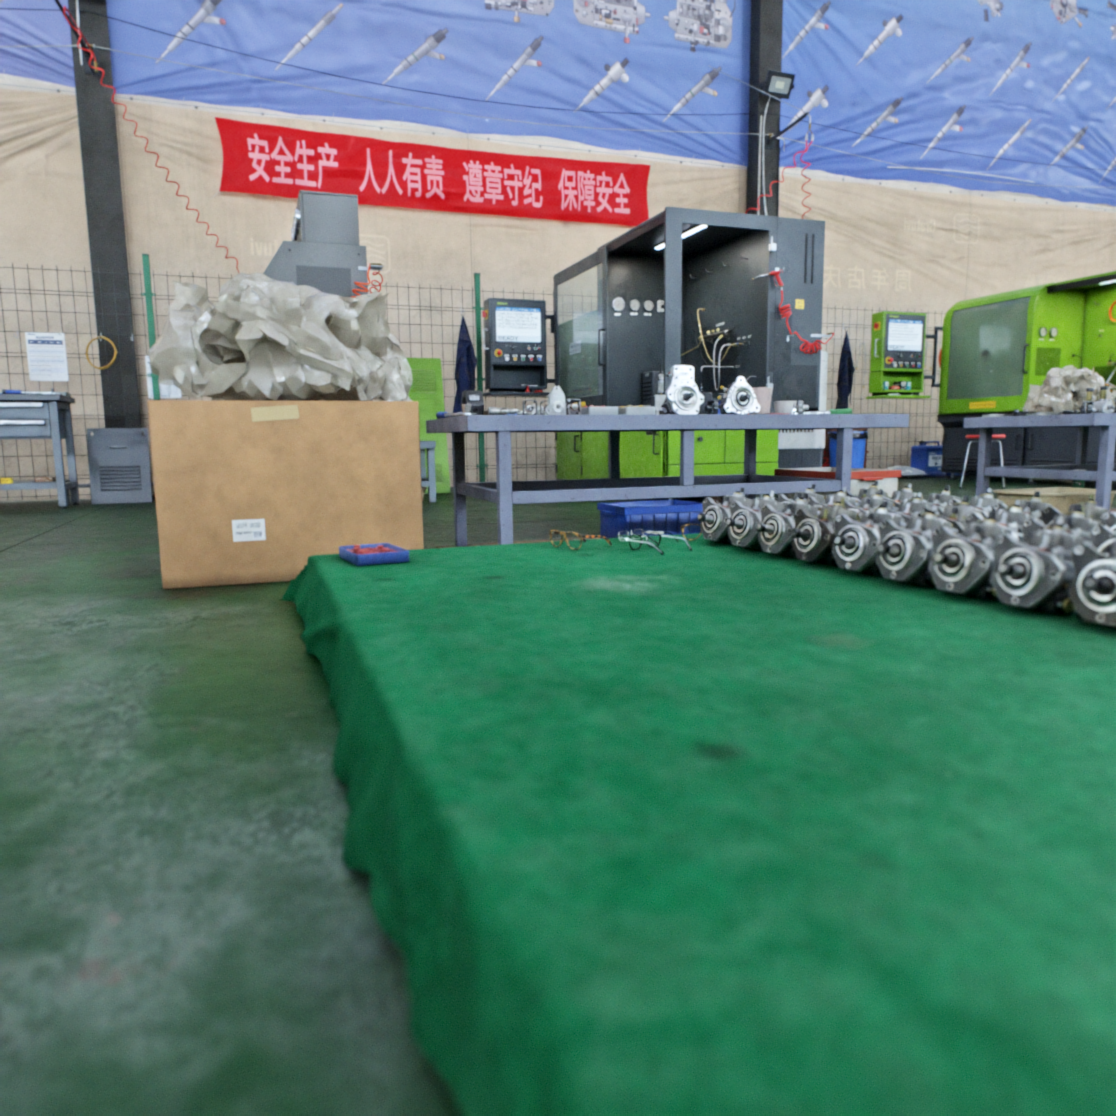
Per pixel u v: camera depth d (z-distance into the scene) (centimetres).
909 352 802.2
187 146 684.2
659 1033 44.4
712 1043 43.6
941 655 119.1
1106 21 989.7
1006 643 125.4
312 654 182.7
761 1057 42.6
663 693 103.4
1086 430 473.1
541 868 61.7
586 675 111.5
